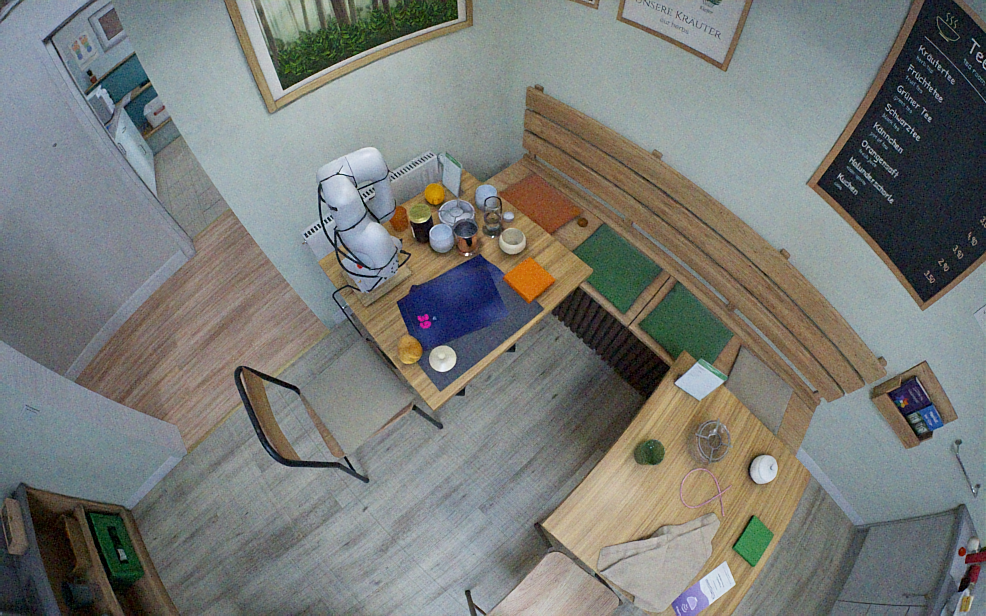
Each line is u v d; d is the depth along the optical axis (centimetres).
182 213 245.1
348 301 115.8
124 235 163.1
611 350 168.7
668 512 83.2
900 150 48.7
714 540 77.5
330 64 93.8
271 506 145.1
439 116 146.0
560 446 162.6
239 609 114.7
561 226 167.2
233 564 127.1
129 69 252.5
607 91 125.8
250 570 127.0
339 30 86.7
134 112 278.4
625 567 76.0
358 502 149.4
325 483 152.9
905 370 74.0
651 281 150.7
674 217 136.8
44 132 78.0
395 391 126.6
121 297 182.9
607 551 79.2
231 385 174.9
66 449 79.6
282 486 150.6
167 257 202.7
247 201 107.0
